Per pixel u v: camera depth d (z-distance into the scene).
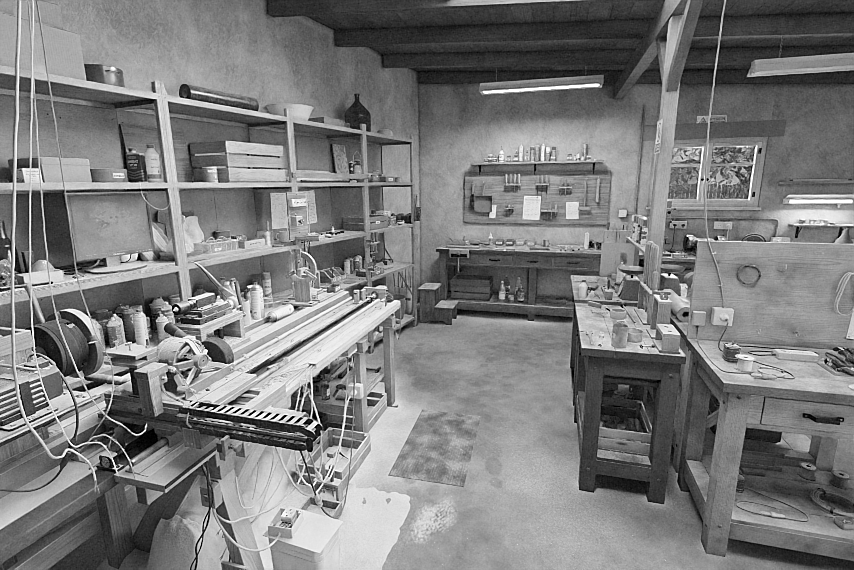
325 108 4.230
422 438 2.985
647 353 2.185
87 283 2.127
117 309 2.623
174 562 1.768
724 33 3.406
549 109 5.460
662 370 2.219
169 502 1.800
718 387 2.005
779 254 2.159
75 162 2.076
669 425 2.264
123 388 1.539
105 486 1.354
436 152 5.947
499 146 5.710
